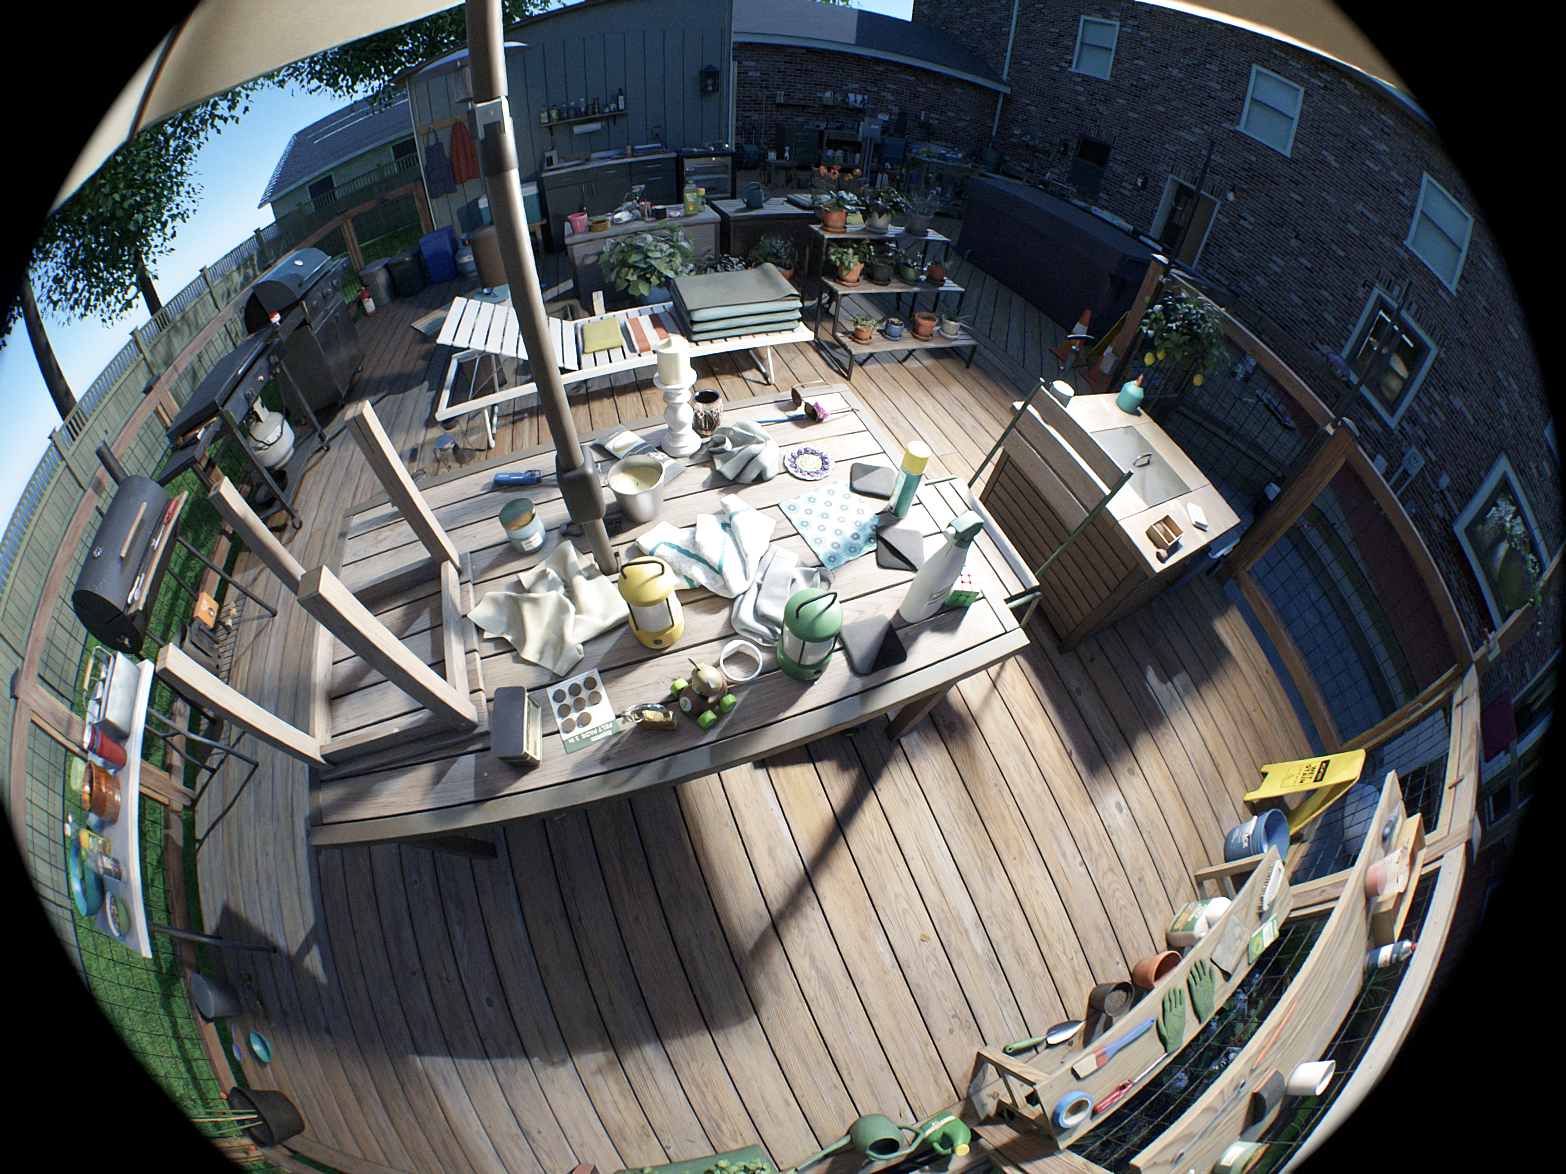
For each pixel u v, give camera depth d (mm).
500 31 225
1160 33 2527
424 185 3199
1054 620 1697
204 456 1462
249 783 1111
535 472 1111
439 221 3557
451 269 3768
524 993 949
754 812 1358
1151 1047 544
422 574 869
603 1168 586
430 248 3473
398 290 3873
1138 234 3336
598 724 770
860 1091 826
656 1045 906
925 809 1369
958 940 1115
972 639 897
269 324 1691
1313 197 2168
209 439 1134
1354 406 3003
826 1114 777
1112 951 1020
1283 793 1066
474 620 850
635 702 800
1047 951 1060
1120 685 1618
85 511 523
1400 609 1923
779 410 1277
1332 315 2854
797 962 1090
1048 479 1293
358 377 2775
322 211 6234
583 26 2452
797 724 791
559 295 3366
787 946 1119
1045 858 1251
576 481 727
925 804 1379
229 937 670
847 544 1016
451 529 1003
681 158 3675
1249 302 4220
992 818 1344
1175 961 864
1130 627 1780
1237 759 1383
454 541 979
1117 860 1216
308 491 2059
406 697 741
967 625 916
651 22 2637
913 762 1460
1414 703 701
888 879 1241
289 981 693
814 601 731
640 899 1178
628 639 869
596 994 985
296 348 1990
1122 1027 611
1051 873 1219
